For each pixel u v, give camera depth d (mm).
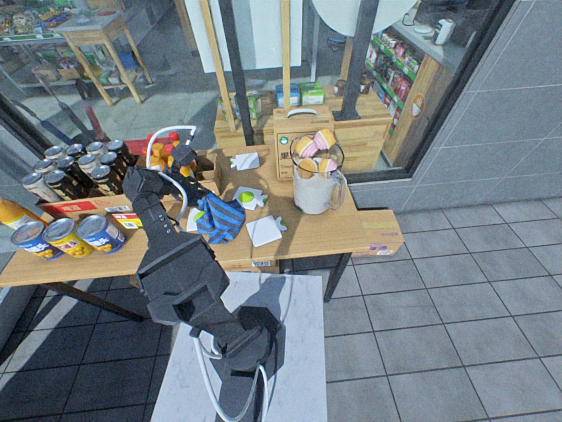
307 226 788
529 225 1619
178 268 301
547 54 903
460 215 1691
